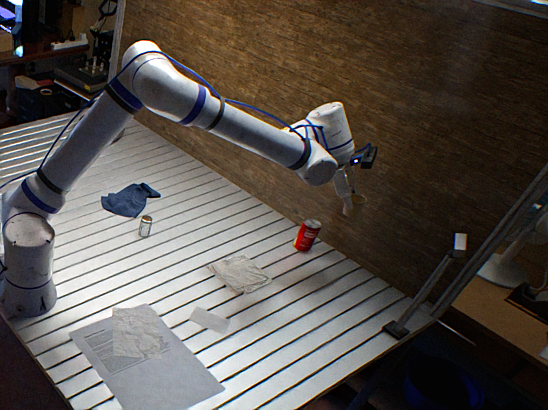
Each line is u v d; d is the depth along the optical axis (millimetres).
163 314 1754
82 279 1862
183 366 1588
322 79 1865
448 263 1509
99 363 1586
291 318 1754
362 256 1954
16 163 2438
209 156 2445
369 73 1723
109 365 1581
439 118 1594
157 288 1841
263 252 2012
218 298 1814
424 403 2239
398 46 1625
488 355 1845
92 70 3509
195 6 2234
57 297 1791
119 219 2138
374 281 1908
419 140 1661
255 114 2153
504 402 2327
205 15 2205
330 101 1866
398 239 1819
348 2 1707
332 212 2001
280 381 1560
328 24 1785
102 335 1669
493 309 1858
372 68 1710
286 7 1892
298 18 1867
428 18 1534
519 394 2265
